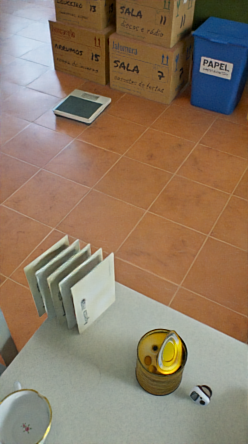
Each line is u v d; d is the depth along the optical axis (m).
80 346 0.748
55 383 0.700
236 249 1.873
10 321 1.605
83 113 2.556
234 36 2.353
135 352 0.741
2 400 0.623
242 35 2.364
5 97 2.778
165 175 2.231
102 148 2.395
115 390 0.693
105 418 0.662
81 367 0.720
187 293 1.704
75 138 2.461
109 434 0.645
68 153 2.357
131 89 2.805
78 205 2.061
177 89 2.794
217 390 0.695
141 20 2.489
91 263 0.709
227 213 2.034
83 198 2.097
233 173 2.249
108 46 2.754
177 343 0.651
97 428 0.651
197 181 2.200
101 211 2.033
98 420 0.660
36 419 0.651
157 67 2.597
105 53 2.752
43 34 3.505
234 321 1.616
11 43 3.372
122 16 2.545
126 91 2.837
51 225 1.963
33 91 2.839
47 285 0.715
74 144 2.418
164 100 2.733
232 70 2.427
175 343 0.648
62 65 2.994
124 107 2.709
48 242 1.889
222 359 0.733
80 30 2.720
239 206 2.069
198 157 2.345
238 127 2.562
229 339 0.761
